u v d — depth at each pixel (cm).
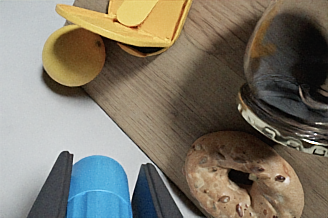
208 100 22.8
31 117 25.5
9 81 27.5
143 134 27.8
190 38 22.3
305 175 20.0
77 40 23.6
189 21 22.0
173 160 26.5
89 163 6.1
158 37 23.2
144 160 28.1
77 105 29.4
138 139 28.4
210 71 22.1
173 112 25.1
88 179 5.6
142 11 21.5
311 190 20.0
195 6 21.4
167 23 22.9
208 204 22.2
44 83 29.5
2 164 21.1
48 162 23.0
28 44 33.1
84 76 24.2
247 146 19.8
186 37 22.5
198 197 22.7
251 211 20.6
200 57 22.3
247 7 19.3
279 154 20.6
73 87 31.2
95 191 5.3
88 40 23.9
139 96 26.9
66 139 25.5
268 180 18.8
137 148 28.9
